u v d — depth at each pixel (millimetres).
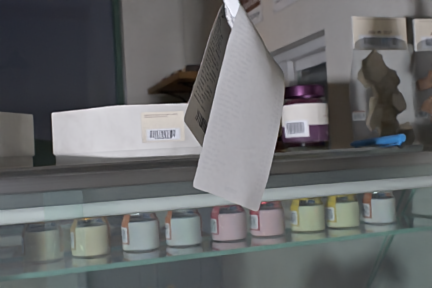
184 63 2798
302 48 1736
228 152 445
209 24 2422
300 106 801
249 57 464
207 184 430
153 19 2754
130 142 642
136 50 2720
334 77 1485
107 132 647
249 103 461
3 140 639
